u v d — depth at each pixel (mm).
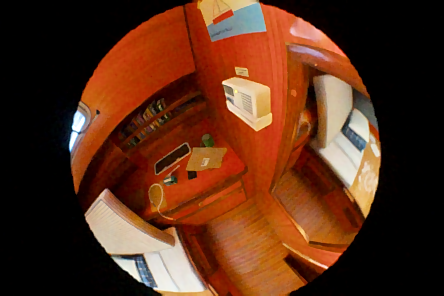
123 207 437
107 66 133
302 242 344
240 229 1157
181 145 989
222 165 761
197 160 832
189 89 916
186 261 592
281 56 101
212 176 729
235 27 111
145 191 781
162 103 655
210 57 276
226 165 754
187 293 379
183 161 873
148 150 989
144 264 499
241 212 1290
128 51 158
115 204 384
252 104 181
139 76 296
